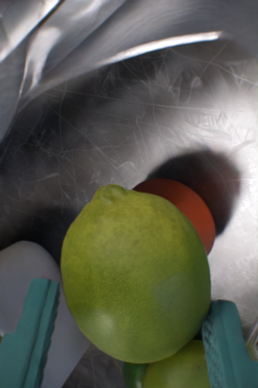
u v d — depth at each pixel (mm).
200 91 319
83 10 260
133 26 323
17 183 435
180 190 329
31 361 167
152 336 184
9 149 422
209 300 201
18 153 419
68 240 196
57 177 409
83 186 400
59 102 376
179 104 330
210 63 308
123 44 331
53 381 395
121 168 374
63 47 315
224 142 326
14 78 301
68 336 421
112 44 335
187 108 328
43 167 412
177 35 311
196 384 362
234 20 291
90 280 182
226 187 339
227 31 295
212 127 325
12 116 405
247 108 309
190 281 186
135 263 179
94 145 377
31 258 428
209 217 331
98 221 188
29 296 196
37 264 428
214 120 323
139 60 331
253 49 293
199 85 318
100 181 389
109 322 183
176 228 189
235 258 359
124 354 192
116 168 377
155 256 181
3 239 476
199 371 366
